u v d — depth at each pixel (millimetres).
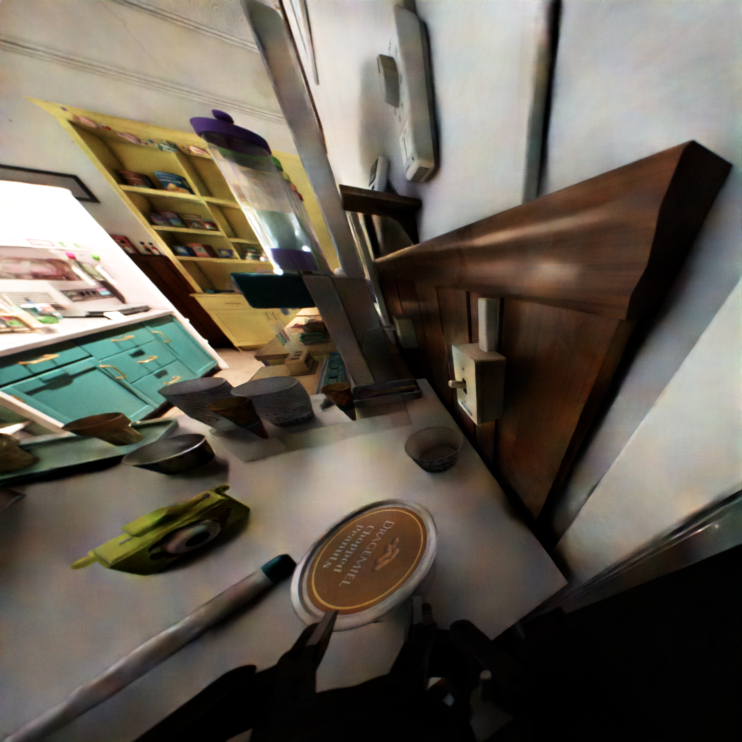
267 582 246
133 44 1868
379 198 355
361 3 341
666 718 608
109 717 178
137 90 1980
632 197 90
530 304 183
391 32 226
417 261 406
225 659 206
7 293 1438
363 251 942
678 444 121
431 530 224
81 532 295
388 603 174
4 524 300
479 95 191
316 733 55
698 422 109
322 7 544
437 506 352
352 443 471
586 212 108
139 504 333
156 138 1972
